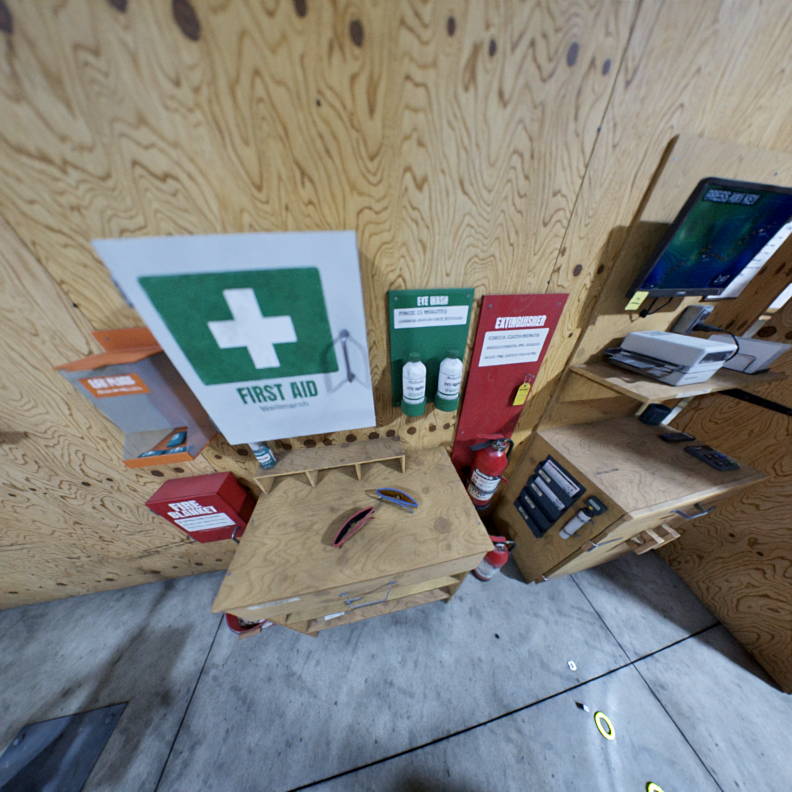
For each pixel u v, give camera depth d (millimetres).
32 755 666
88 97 265
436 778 638
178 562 1025
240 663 865
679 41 331
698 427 981
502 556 916
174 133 298
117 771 649
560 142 385
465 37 295
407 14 275
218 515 704
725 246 485
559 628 927
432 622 969
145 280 290
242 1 248
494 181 403
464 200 413
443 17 282
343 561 507
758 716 692
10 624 960
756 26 333
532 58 318
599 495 664
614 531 646
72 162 293
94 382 384
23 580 884
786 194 426
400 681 817
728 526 881
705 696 738
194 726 728
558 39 310
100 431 548
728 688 749
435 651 886
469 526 571
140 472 653
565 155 397
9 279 349
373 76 303
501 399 749
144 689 800
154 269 286
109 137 288
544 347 651
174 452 478
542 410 850
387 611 882
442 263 474
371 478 726
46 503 654
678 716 707
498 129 361
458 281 503
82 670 840
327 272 330
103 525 766
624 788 605
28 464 562
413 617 987
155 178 320
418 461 787
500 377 688
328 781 638
